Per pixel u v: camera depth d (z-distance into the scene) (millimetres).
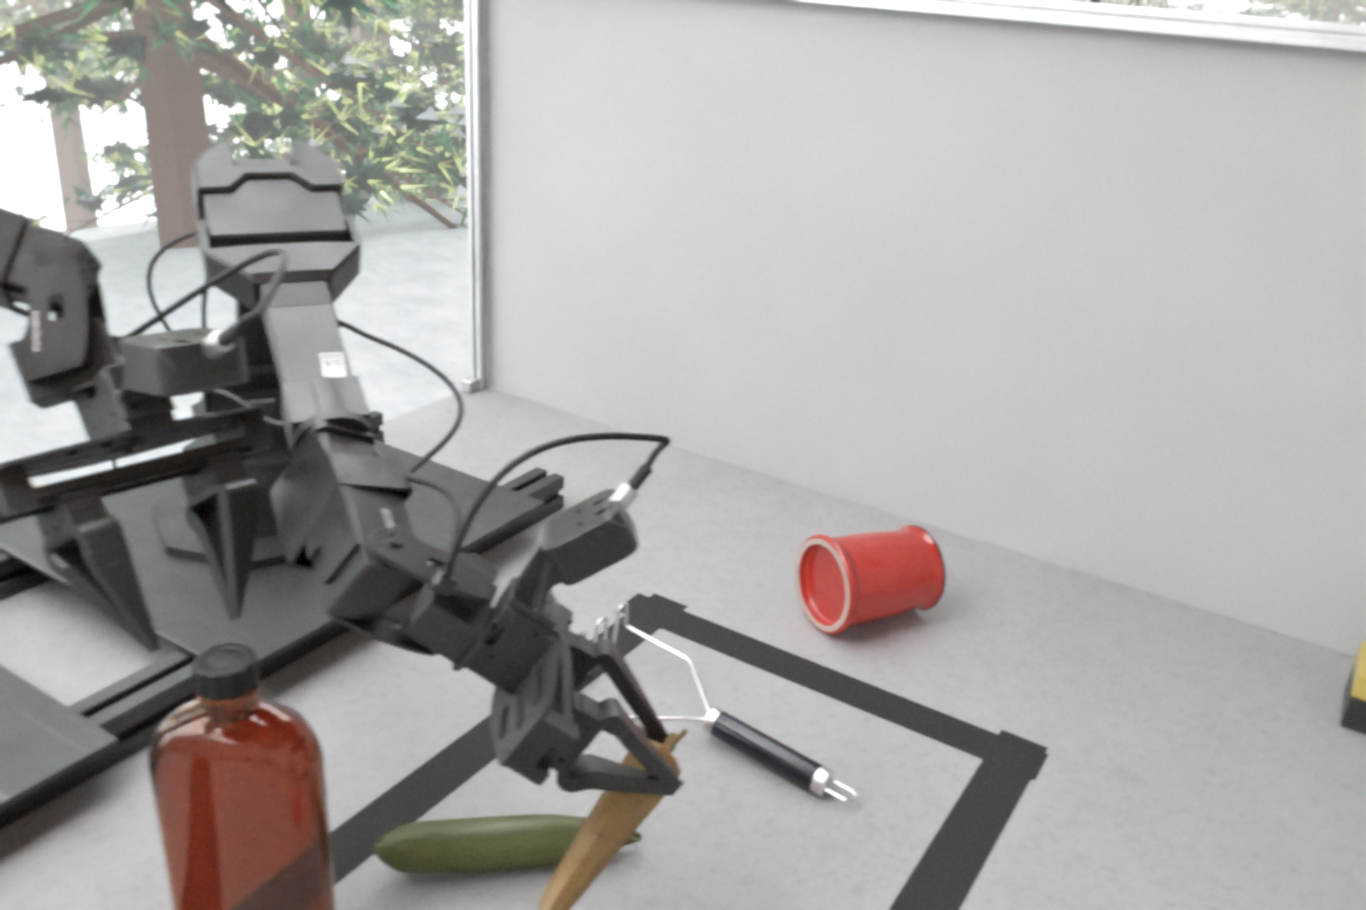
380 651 968
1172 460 1098
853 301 1227
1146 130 1017
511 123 1401
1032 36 1044
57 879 716
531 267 1458
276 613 929
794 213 1232
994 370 1166
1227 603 1113
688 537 1198
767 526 1233
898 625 1064
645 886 744
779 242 1253
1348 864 807
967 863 783
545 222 1422
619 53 1286
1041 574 1175
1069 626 1083
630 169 1328
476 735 874
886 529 1246
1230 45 961
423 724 882
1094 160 1049
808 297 1255
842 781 853
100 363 601
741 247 1281
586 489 1288
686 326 1357
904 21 1102
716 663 986
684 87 1255
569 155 1369
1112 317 1085
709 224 1294
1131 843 812
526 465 1337
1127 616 1108
